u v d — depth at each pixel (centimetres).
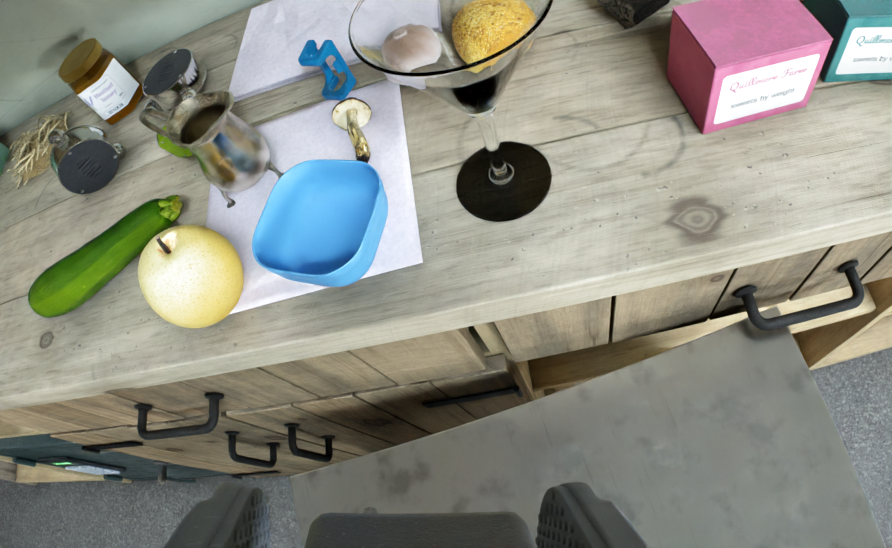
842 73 36.1
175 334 42.9
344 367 49.4
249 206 46.7
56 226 55.1
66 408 54.6
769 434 40.1
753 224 34.2
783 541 36.2
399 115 46.6
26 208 59.2
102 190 55.0
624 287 37.5
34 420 59.2
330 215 43.0
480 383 59.4
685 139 38.4
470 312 38.1
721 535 37.9
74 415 57.7
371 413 67.2
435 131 44.8
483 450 46.0
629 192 37.7
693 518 39.1
